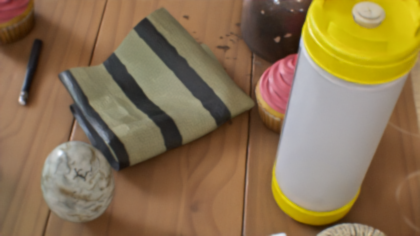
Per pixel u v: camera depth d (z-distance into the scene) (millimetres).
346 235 415
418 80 1621
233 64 600
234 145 543
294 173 456
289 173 462
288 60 519
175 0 651
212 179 521
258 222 499
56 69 587
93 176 433
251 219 500
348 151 413
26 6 591
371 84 363
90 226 491
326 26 358
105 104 539
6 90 569
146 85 560
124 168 509
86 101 535
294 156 443
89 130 533
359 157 424
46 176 434
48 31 616
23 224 489
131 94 555
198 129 532
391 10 368
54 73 584
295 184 463
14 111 555
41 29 617
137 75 564
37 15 629
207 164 530
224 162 532
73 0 644
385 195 519
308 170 441
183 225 495
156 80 558
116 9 639
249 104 555
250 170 528
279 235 459
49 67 588
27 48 601
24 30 602
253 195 514
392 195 519
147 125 520
